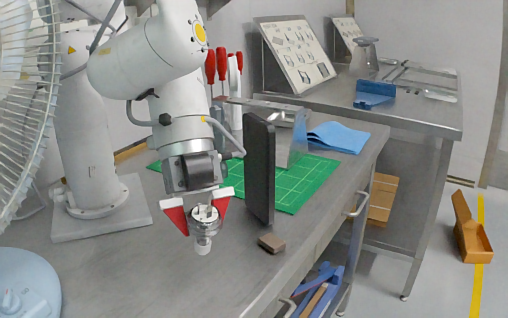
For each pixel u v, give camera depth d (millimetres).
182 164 411
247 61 1359
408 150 2150
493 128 1927
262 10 1365
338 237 1405
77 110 505
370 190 1049
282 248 512
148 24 334
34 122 699
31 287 373
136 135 978
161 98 415
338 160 785
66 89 483
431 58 2036
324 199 638
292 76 1287
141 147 881
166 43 325
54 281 410
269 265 485
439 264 1502
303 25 1523
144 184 713
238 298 429
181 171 411
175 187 406
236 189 679
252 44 1361
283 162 764
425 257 1566
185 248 525
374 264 1570
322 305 1059
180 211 425
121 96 385
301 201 631
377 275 1499
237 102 789
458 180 2210
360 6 2176
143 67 345
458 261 1496
